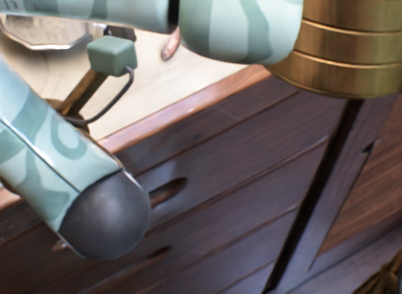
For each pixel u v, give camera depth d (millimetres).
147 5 446
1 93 552
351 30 423
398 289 620
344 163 1253
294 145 1096
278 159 1104
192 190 1037
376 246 1765
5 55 908
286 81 450
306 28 428
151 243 1101
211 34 438
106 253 603
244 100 886
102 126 879
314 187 1316
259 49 438
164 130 845
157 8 446
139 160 867
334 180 1289
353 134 1179
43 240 932
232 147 1001
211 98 857
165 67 911
